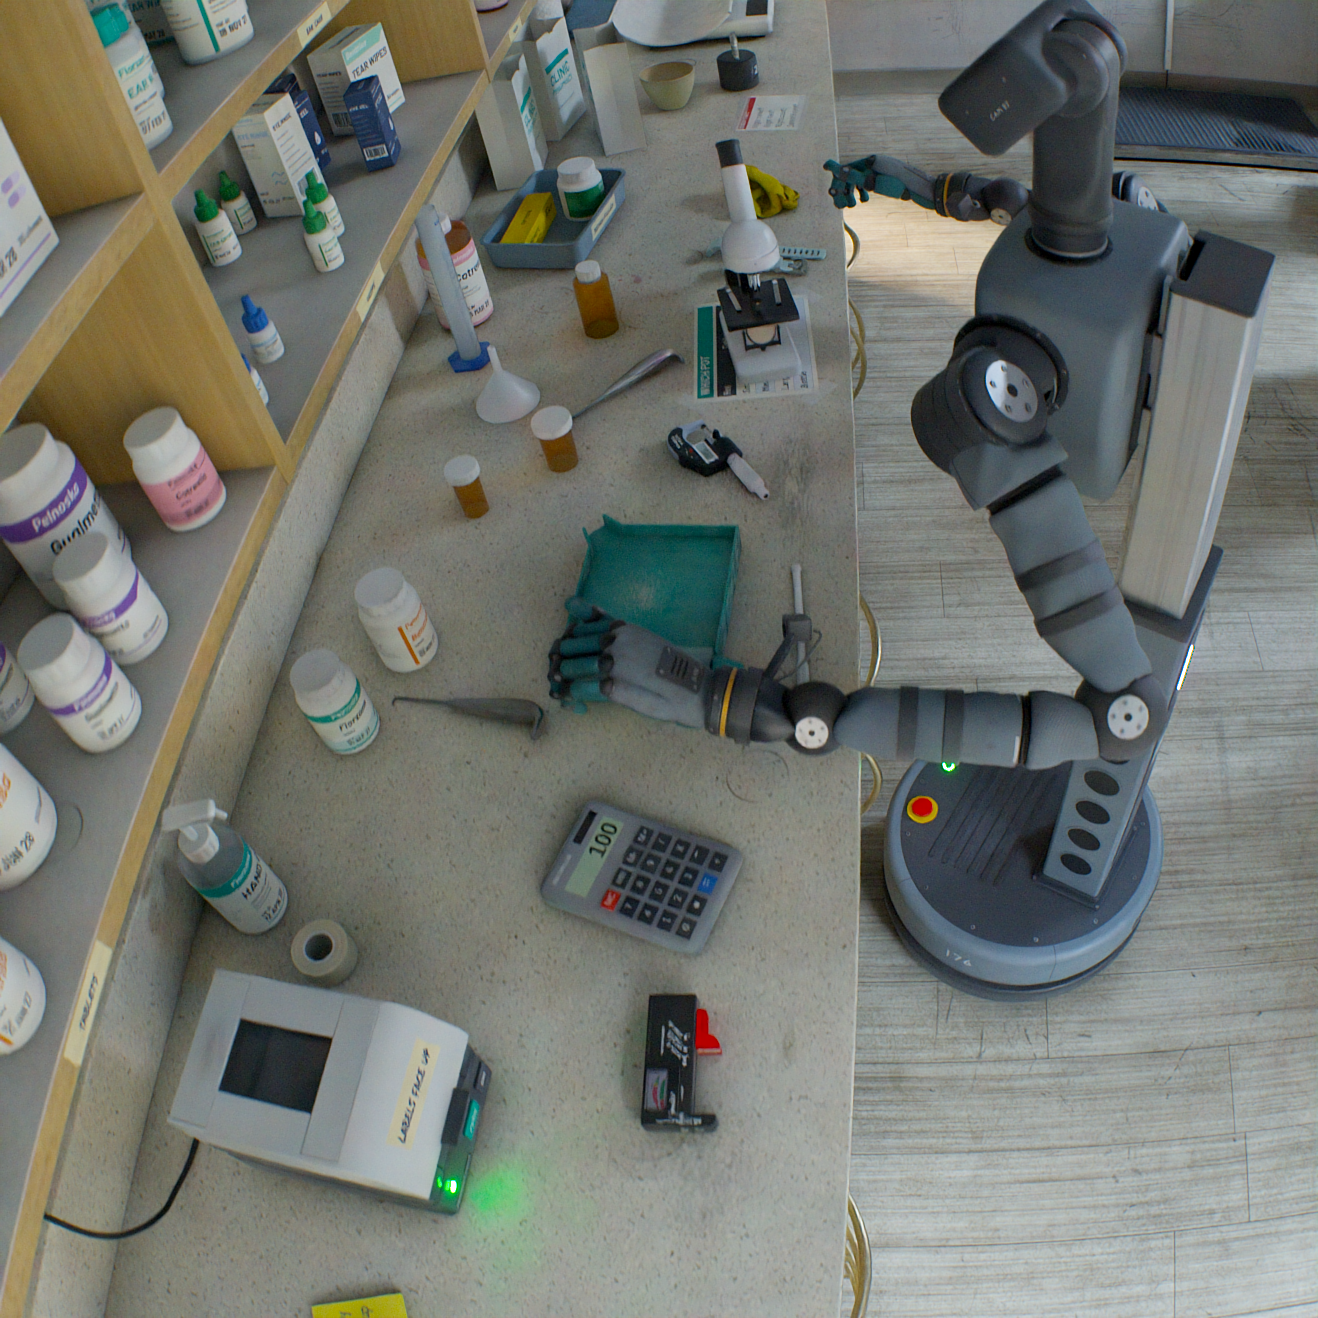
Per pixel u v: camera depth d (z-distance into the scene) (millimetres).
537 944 929
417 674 1136
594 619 984
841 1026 841
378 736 1094
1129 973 1698
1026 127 769
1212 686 2008
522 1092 847
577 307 1501
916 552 2340
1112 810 1376
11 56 527
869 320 2865
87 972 553
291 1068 740
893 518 2411
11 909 582
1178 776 1906
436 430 1380
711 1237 750
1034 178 867
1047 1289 1403
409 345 1514
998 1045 1670
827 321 1395
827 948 885
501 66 1694
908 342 2784
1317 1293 1282
